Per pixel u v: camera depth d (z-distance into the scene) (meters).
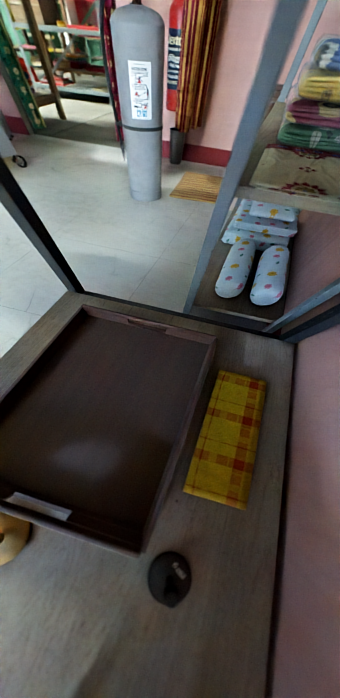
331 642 0.195
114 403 0.369
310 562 0.244
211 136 1.366
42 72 3.227
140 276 0.834
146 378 0.397
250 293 0.612
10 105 1.496
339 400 0.303
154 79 0.737
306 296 0.537
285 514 0.307
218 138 1.367
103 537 0.243
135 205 1.141
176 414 0.364
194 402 0.341
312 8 0.880
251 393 0.388
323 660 0.195
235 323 0.729
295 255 0.751
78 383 0.385
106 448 0.330
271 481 0.323
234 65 1.072
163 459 0.326
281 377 0.420
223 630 0.241
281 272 0.580
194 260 0.908
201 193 1.237
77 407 0.362
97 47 3.159
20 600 0.245
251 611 0.250
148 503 0.296
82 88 2.267
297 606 0.237
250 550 0.279
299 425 0.359
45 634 0.233
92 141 1.658
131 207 1.127
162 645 0.233
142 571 0.263
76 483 0.304
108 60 1.173
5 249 0.879
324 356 0.374
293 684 0.209
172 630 0.239
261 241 0.742
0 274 0.797
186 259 0.908
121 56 0.689
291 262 0.760
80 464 0.317
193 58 0.908
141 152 0.941
